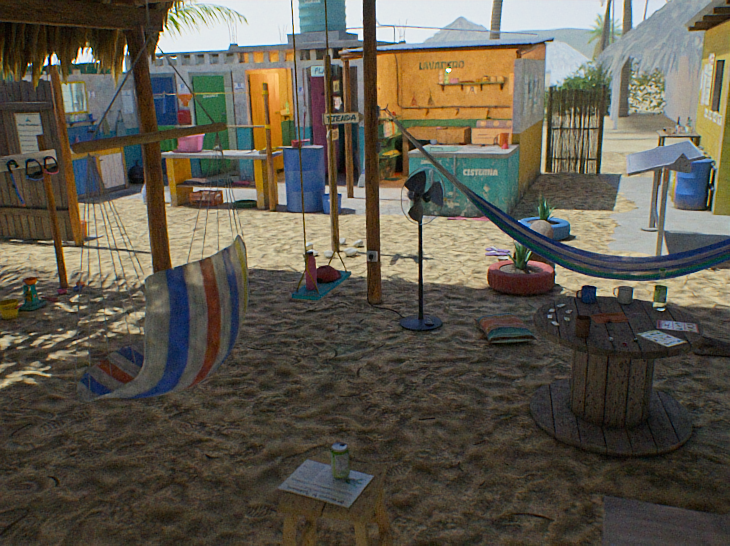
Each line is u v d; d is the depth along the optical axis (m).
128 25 5.660
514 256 6.362
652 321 3.548
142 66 5.837
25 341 5.094
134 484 3.239
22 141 7.930
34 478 3.316
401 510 2.983
